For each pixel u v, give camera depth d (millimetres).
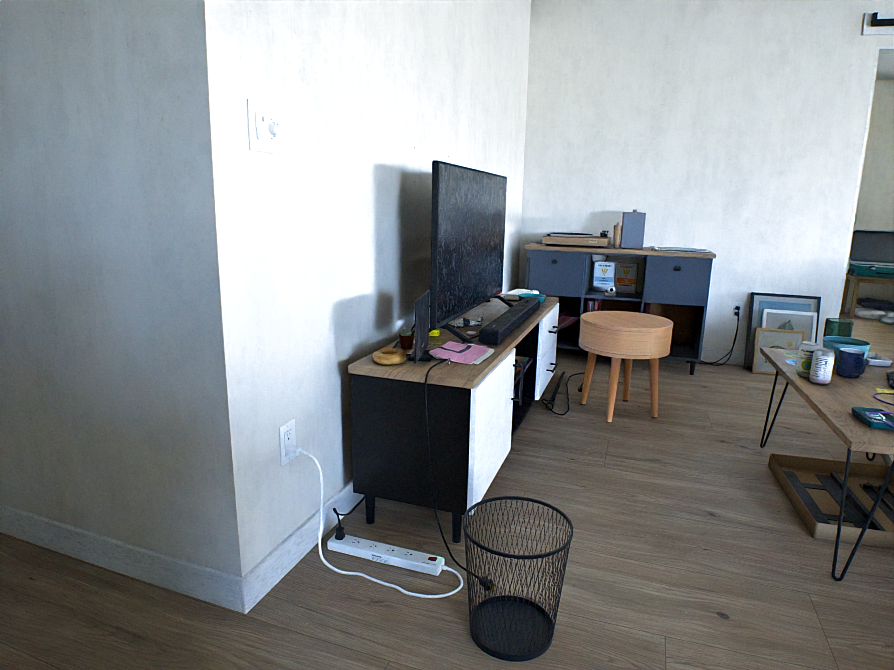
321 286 1648
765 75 3475
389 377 1660
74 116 1291
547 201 4085
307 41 1463
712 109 3614
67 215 1362
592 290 3941
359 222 1830
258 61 1291
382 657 1293
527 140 4043
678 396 3184
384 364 1701
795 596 1515
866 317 5705
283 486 1555
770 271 3694
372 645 1329
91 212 1333
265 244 1384
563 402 3053
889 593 1521
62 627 1343
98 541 1558
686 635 1373
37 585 1489
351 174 1751
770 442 2559
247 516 1413
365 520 1869
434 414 1653
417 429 1682
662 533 1821
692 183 3744
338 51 1609
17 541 1681
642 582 1576
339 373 1798
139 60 1198
